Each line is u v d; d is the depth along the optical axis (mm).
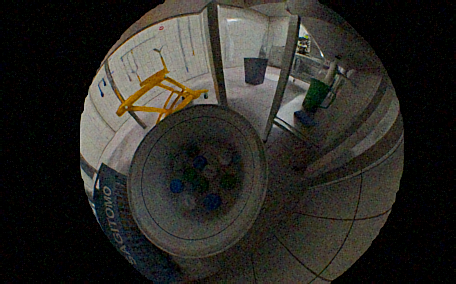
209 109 258
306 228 136
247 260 148
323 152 272
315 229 109
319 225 109
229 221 138
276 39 1812
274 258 107
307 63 1648
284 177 278
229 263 121
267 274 62
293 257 78
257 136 184
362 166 69
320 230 95
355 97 207
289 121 390
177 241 81
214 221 178
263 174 141
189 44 1065
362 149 68
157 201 163
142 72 775
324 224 99
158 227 92
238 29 1297
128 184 104
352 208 61
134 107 303
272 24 1314
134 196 101
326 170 159
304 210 207
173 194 235
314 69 1790
